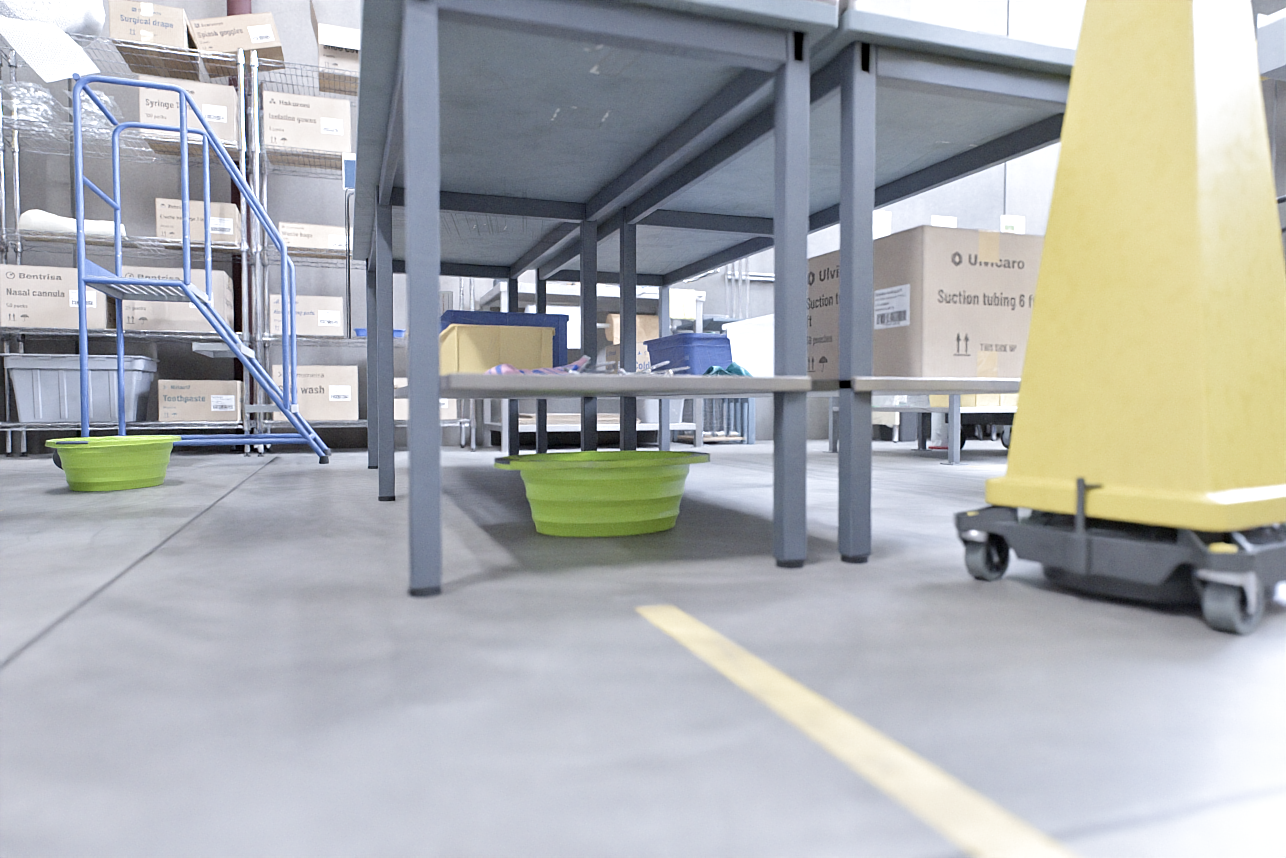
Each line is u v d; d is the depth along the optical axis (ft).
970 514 3.918
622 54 4.435
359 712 2.276
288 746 2.054
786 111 4.152
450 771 1.910
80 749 2.048
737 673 2.593
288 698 2.387
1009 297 5.105
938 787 1.830
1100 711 2.286
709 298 18.152
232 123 13.244
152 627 3.152
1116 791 1.819
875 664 2.686
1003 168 20.741
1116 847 1.592
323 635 3.030
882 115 5.382
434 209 3.586
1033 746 2.052
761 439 18.669
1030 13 20.887
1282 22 19.542
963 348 4.984
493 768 1.925
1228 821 1.695
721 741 2.075
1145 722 2.210
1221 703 2.354
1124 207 3.521
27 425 13.431
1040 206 21.164
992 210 20.663
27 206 13.949
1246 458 3.306
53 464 11.619
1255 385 3.387
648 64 4.565
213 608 3.437
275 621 3.228
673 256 10.502
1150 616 3.302
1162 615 3.318
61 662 2.735
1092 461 3.544
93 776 1.900
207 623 3.204
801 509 4.234
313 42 15.349
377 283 7.100
